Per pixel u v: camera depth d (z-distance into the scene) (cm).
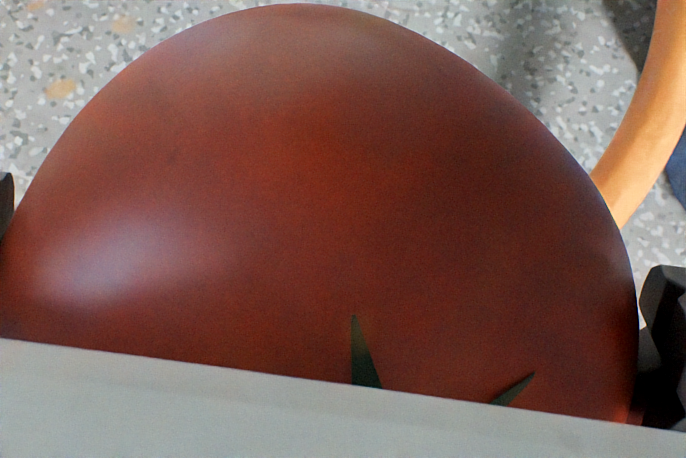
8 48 41.8
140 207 10.2
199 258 10.0
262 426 7.3
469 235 10.4
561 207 11.2
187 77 10.9
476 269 10.4
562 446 7.5
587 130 42.4
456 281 10.3
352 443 7.2
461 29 43.4
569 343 11.1
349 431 7.3
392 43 11.1
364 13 11.9
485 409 7.9
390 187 10.1
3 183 12.2
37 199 11.1
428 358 10.5
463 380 10.7
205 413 7.3
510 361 10.9
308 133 10.1
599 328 11.4
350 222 9.9
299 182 9.9
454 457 7.3
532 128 11.5
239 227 9.9
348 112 10.2
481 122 10.9
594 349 11.4
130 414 7.2
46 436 6.9
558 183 11.3
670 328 12.0
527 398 11.1
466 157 10.5
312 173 10.0
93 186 10.6
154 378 7.6
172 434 7.1
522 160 11.0
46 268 10.6
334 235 9.9
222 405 7.4
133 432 7.0
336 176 10.0
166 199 10.1
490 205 10.5
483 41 43.3
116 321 10.2
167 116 10.6
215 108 10.4
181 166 10.2
